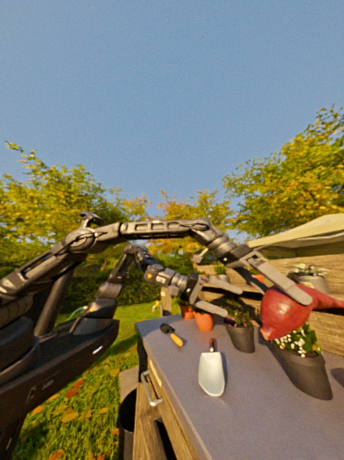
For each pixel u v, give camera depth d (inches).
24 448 27.32
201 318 25.48
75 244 11.69
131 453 22.55
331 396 11.29
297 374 12.29
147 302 157.95
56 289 18.60
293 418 9.88
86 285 139.95
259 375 14.00
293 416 10.01
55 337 16.53
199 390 12.44
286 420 9.76
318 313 19.11
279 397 11.53
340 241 150.42
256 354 17.49
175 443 11.90
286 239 107.49
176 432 12.07
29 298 12.99
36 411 34.31
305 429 9.18
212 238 11.62
